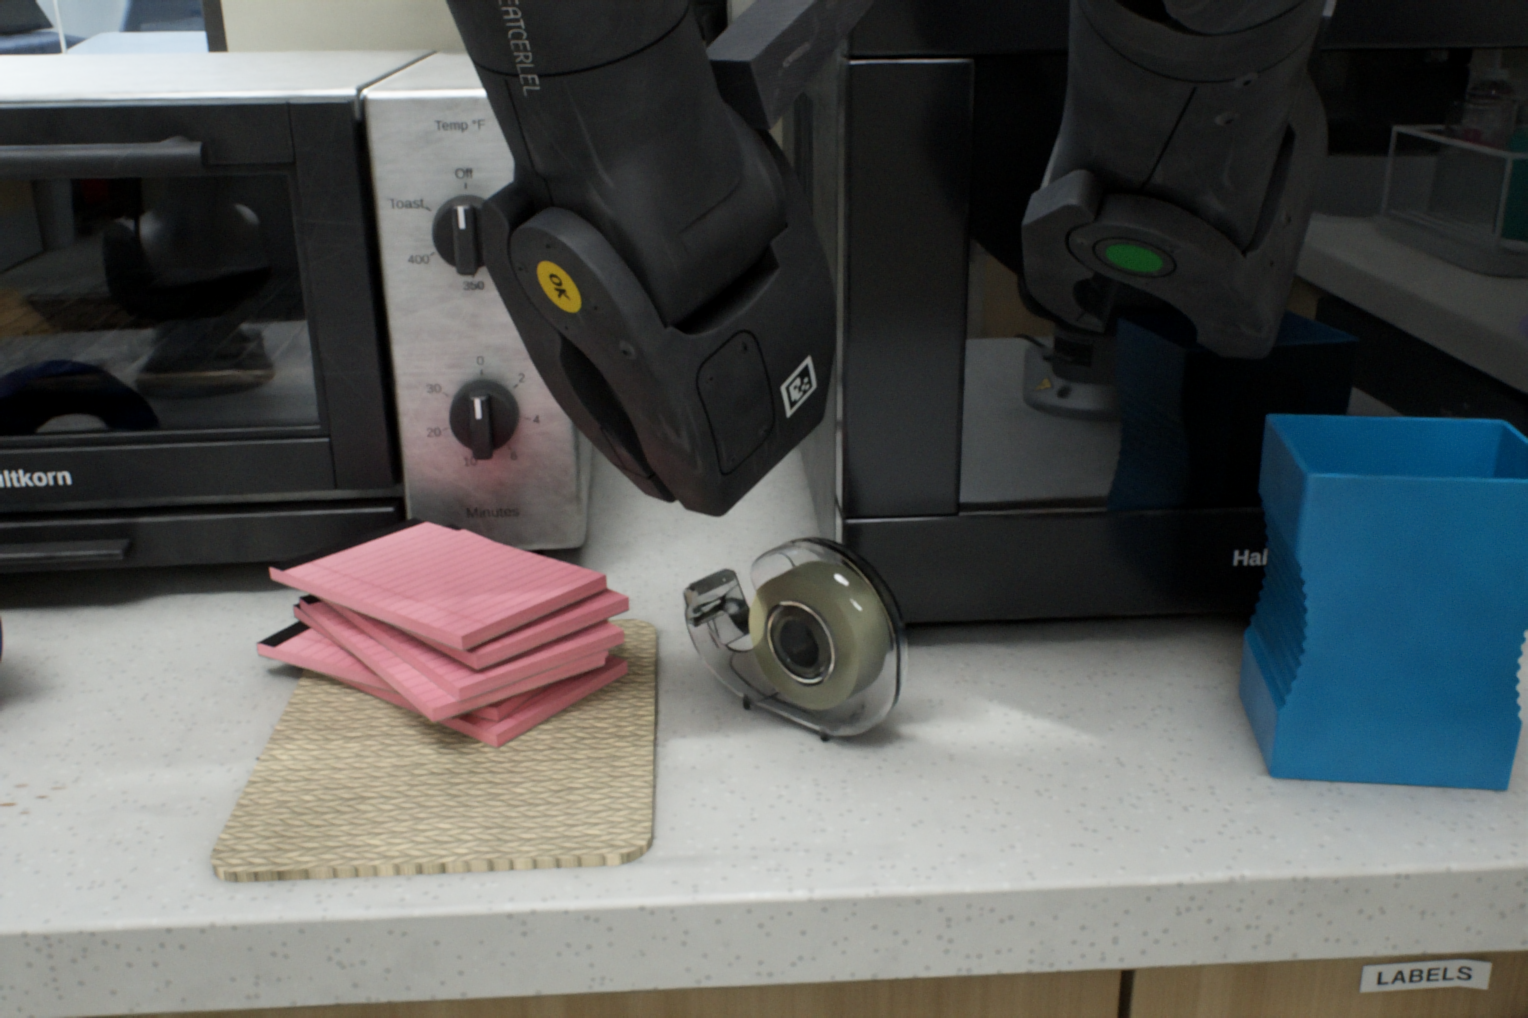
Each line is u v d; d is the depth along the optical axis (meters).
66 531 0.671
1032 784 0.531
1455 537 0.490
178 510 0.682
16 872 0.486
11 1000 0.468
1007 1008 0.523
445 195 0.632
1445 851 0.489
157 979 0.468
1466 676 0.508
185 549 0.679
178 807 0.523
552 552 0.743
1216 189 0.419
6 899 0.472
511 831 0.499
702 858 0.490
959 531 0.611
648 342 0.426
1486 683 0.508
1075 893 0.476
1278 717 0.523
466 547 0.625
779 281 0.459
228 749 0.561
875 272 0.569
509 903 0.468
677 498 0.491
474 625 0.542
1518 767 0.538
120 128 0.608
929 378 0.586
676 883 0.476
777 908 0.472
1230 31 0.327
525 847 0.489
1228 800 0.519
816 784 0.532
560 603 0.570
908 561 0.615
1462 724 0.515
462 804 0.515
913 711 0.583
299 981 0.472
